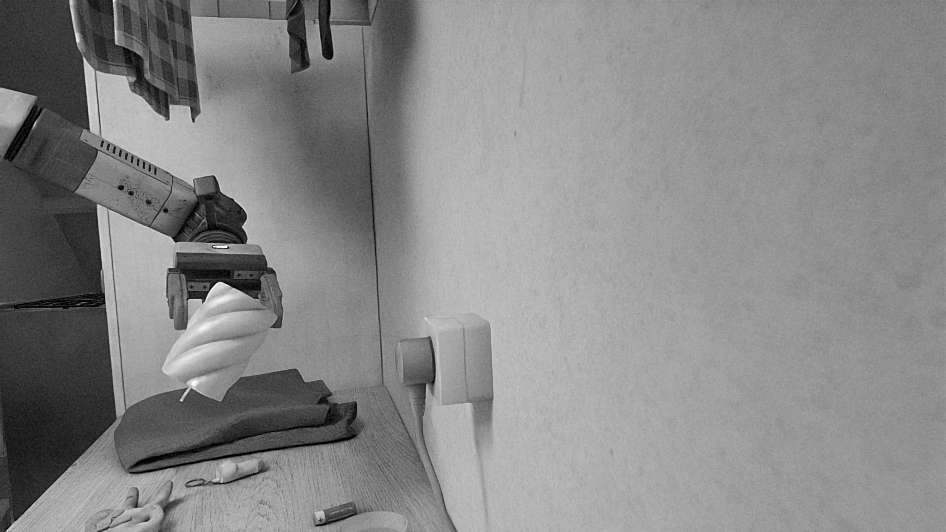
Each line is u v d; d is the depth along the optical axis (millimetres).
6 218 4153
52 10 3677
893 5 157
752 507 221
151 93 933
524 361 455
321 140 1387
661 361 273
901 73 156
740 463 226
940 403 152
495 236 505
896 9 156
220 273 758
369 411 1206
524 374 456
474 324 536
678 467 266
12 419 2841
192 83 959
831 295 181
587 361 348
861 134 168
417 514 771
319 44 1374
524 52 414
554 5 361
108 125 1292
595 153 322
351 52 1390
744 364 220
